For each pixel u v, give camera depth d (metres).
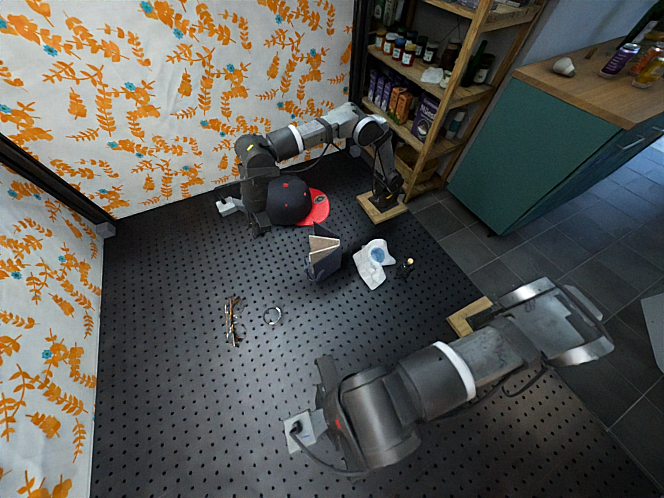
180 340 0.627
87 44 0.516
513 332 0.248
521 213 1.403
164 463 0.495
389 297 0.692
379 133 0.525
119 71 0.568
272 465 0.493
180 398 0.556
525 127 1.214
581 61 1.202
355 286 0.711
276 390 0.565
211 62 0.631
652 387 1.193
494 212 1.558
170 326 0.646
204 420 0.534
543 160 1.201
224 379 0.577
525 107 1.181
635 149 1.353
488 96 1.325
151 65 0.585
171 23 0.546
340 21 0.693
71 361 0.538
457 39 1.322
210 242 0.798
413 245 0.793
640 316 1.385
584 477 0.486
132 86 0.599
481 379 0.229
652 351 1.283
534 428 0.528
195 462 0.496
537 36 1.099
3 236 0.510
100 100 0.592
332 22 0.685
